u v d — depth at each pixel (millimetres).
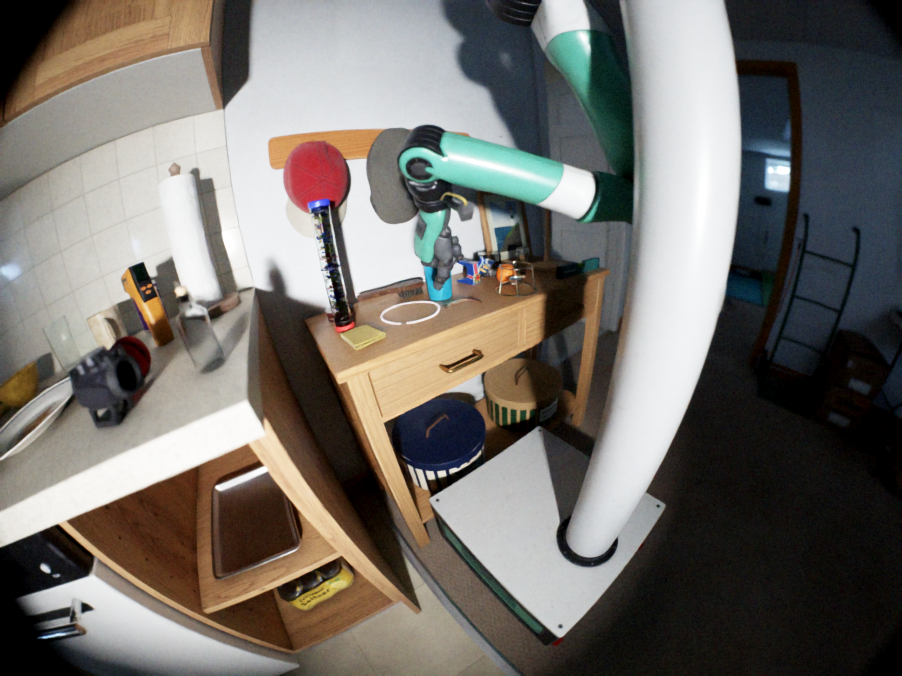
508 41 808
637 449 348
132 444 138
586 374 1198
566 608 438
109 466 115
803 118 725
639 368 310
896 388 611
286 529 431
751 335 1947
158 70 173
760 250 3689
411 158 336
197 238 398
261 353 402
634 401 328
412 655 510
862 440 699
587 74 287
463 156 339
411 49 635
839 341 909
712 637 393
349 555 411
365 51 564
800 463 799
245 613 345
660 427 321
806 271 1086
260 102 470
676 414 312
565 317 923
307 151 518
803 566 425
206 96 328
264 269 646
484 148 341
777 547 544
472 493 751
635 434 341
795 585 388
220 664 220
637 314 297
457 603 667
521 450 884
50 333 244
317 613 498
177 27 134
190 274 402
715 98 150
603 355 1909
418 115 753
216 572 303
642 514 614
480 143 341
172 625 163
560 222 2213
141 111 237
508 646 533
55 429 121
